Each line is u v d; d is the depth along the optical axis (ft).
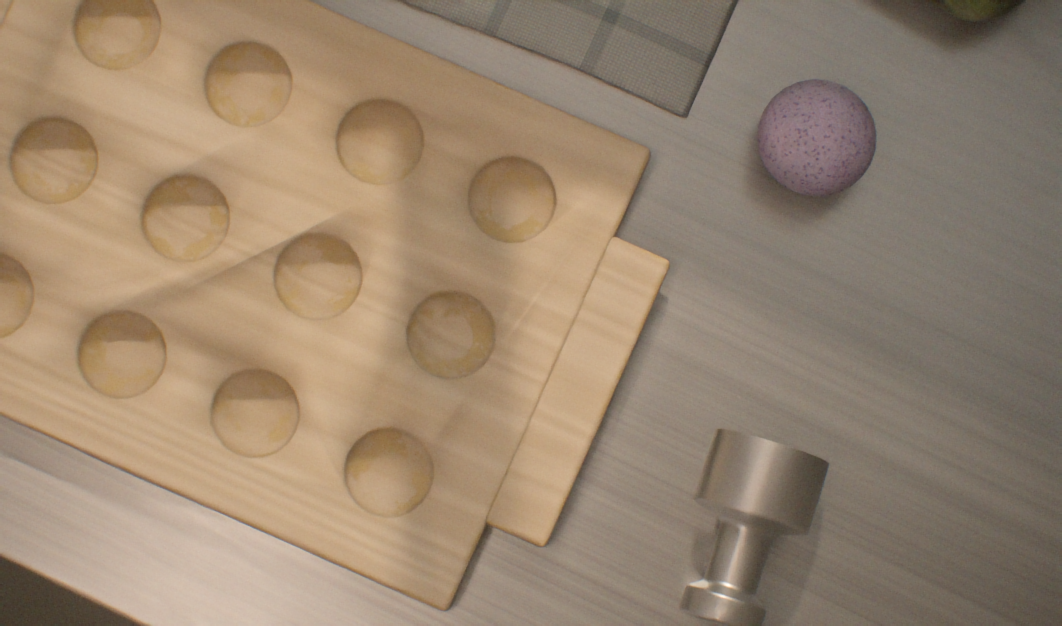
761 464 3.220
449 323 3.377
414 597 3.296
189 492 3.306
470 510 3.306
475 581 3.360
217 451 3.313
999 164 3.430
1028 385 3.395
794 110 3.298
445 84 3.372
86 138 3.383
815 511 3.374
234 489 3.307
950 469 3.381
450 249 3.346
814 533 3.370
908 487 3.378
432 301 3.360
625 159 3.361
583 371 3.328
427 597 3.292
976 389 3.394
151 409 3.319
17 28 3.377
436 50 3.444
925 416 3.389
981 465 3.382
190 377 3.324
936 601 3.360
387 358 3.328
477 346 3.367
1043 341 3.402
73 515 3.367
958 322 3.404
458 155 3.361
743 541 3.251
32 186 3.382
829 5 3.455
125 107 3.366
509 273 3.342
